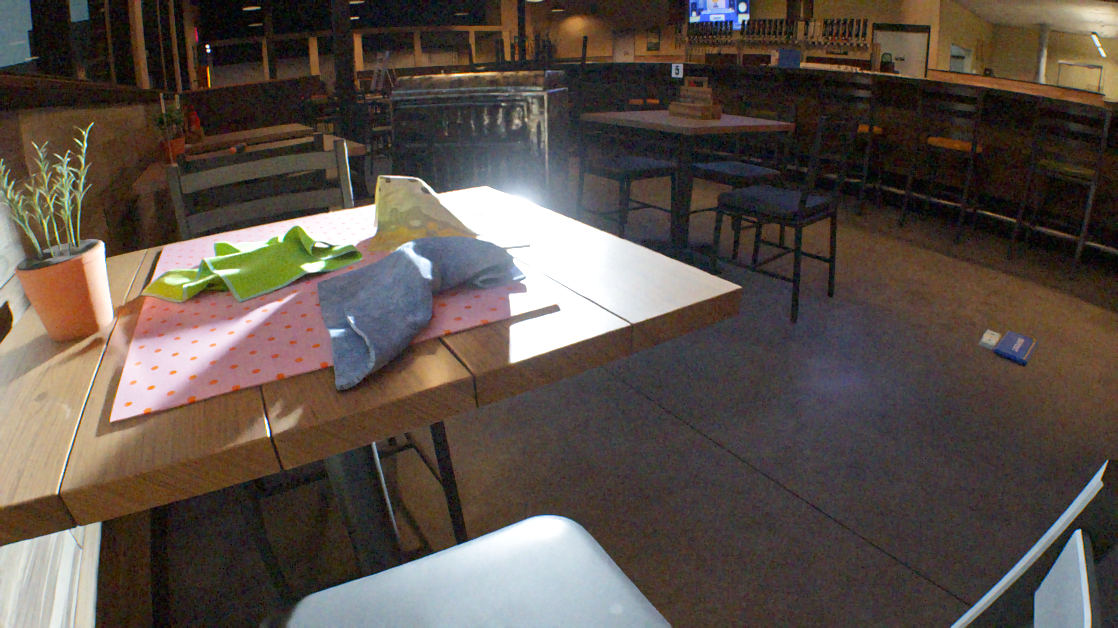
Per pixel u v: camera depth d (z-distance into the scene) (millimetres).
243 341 440
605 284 562
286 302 520
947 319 2090
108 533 720
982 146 3187
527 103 2296
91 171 1149
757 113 4313
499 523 1181
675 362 1852
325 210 1434
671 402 1629
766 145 4702
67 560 539
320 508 1198
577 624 486
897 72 6111
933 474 1231
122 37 2085
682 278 575
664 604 963
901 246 3048
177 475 294
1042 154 2500
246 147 1839
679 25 8127
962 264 2747
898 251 2957
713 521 1167
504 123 2349
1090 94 6137
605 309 508
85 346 426
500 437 1484
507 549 582
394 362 417
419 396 379
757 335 2020
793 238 3176
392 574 543
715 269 2610
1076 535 143
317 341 443
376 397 371
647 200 4057
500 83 2283
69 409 330
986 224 3390
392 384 387
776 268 2694
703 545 1102
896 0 8531
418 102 2380
